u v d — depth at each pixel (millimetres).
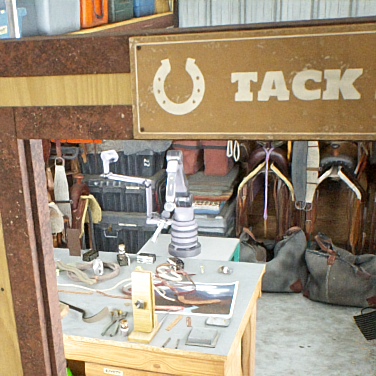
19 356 1417
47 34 3813
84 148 5859
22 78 1145
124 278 3493
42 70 1120
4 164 1228
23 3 3789
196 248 4017
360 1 5346
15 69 1139
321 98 960
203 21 5876
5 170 1233
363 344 4489
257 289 3440
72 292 3376
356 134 961
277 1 5608
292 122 989
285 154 5396
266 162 5406
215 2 5772
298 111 979
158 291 3247
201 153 6001
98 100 1108
